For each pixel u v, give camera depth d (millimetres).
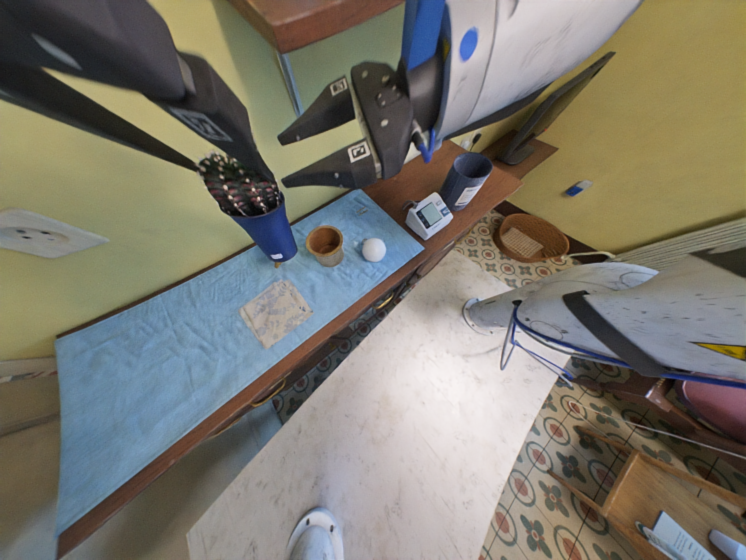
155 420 410
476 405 466
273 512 403
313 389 1171
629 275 271
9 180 311
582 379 1099
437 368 498
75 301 457
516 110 203
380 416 456
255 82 355
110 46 76
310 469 423
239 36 318
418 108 157
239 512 405
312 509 400
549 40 140
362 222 621
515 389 481
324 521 389
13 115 281
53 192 331
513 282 1460
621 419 1135
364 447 435
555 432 1099
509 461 429
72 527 366
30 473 477
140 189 369
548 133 1265
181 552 567
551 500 1004
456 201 595
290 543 382
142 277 487
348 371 496
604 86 1074
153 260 470
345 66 424
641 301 198
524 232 1624
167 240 453
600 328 224
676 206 1129
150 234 427
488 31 132
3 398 502
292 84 379
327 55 393
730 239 1054
